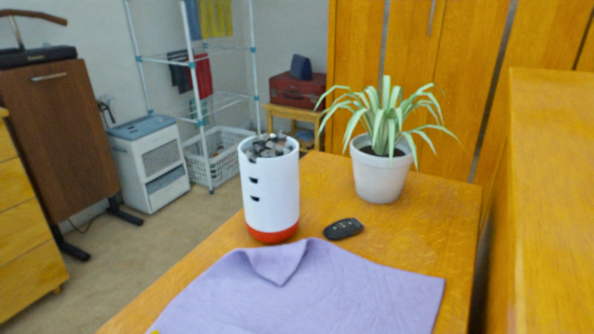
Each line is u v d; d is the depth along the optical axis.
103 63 1.925
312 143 2.559
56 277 1.467
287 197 0.571
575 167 0.350
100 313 1.442
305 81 2.403
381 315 0.478
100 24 1.867
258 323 0.467
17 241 1.306
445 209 0.705
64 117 1.607
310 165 0.886
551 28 1.474
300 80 2.430
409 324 0.464
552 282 0.215
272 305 0.494
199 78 2.153
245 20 2.876
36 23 1.610
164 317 0.477
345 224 0.640
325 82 2.372
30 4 1.575
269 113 2.572
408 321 0.469
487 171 1.838
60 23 1.610
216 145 2.751
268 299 0.503
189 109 2.565
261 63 2.973
